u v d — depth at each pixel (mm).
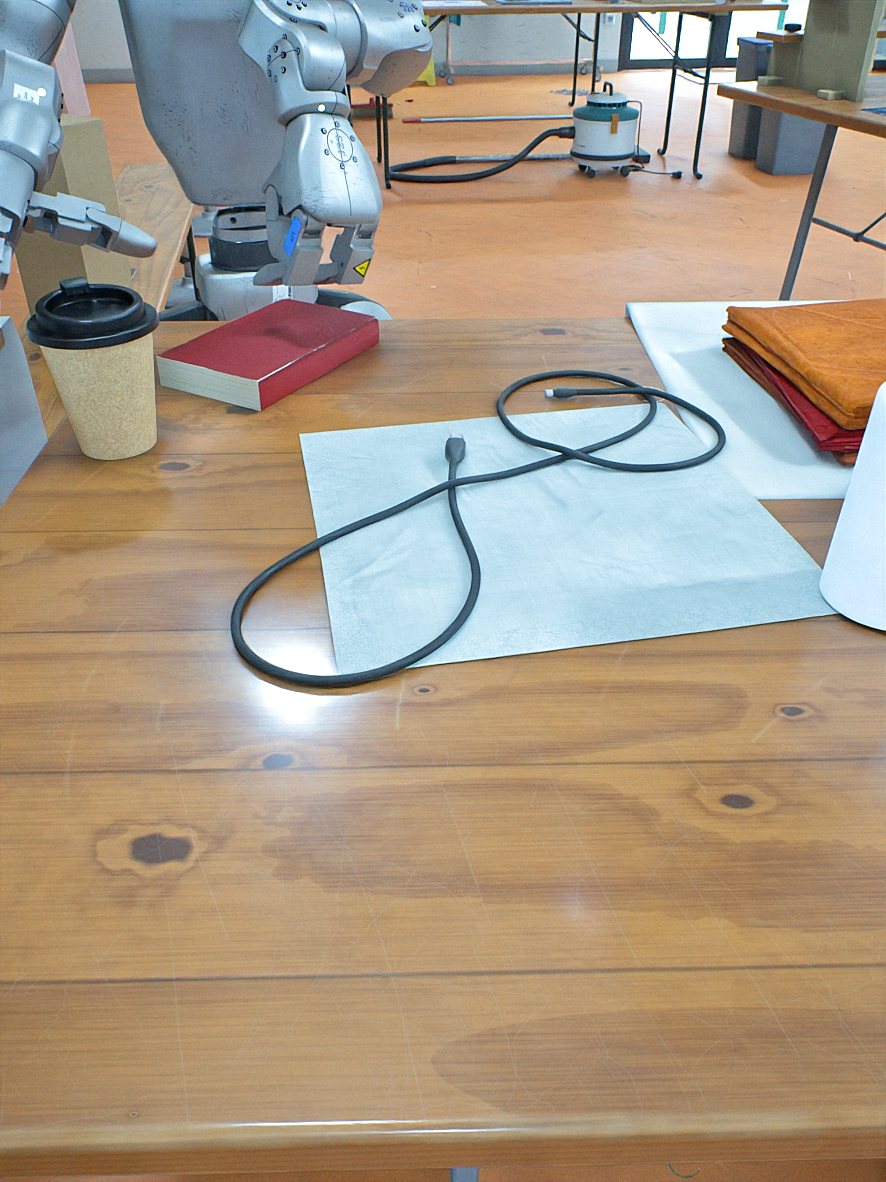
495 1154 327
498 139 5811
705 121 6304
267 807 437
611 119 4728
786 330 810
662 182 4856
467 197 4607
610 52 8200
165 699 498
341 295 1157
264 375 783
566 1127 322
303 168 754
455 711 490
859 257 3777
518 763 459
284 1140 320
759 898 396
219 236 1078
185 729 479
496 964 371
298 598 571
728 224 4188
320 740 473
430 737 474
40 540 626
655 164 5210
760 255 3803
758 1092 330
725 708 491
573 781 450
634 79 7950
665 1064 339
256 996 360
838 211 4368
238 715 488
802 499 667
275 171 815
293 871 408
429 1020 352
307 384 834
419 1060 340
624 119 4742
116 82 7863
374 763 460
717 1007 356
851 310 850
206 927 385
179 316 1108
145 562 604
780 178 4923
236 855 415
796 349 777
